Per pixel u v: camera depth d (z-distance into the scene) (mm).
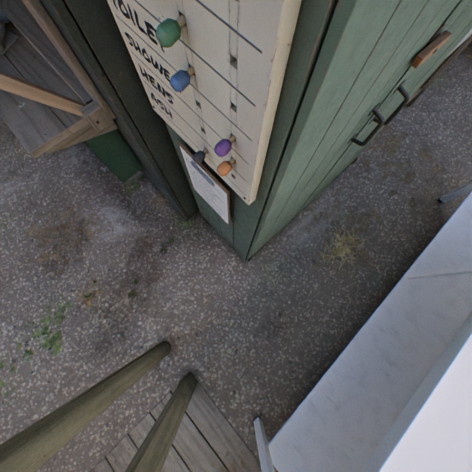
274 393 1330
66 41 533
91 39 486
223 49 265
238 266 1526
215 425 1286
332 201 1657
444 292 1269
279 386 1339
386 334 1207
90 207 1629
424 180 1712
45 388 1325
